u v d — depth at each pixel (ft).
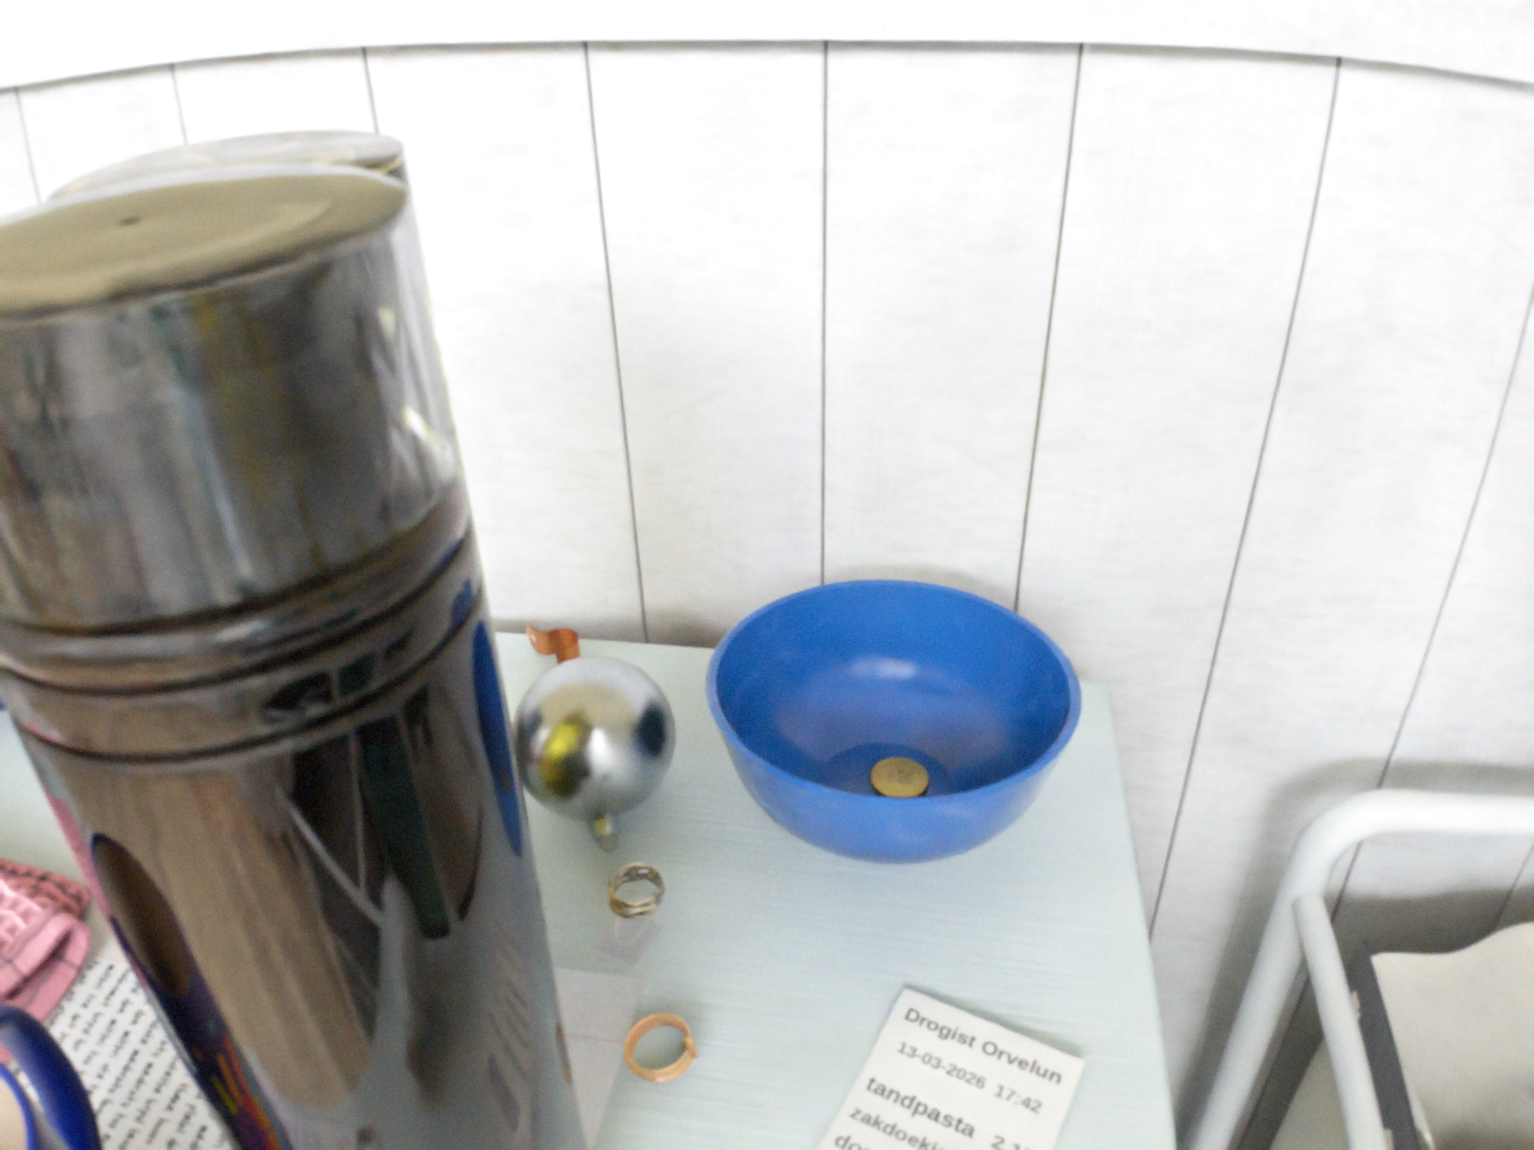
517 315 1.560
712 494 1.660
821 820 1.120
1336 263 1.351
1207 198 1.337
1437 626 1.586
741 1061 1.047
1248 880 1.888
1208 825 1.839
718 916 1.197
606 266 1.506
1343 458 1.478
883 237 1.422
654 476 1.660
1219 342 1.425
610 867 1.261
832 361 1.519
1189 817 1.837
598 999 1.108
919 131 1.350
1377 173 1.288
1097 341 1.448
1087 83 1.293
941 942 1.164
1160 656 1.684
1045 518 1.593
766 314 1.500
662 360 1.559
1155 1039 1.060
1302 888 1.566
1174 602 1.631
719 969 1.138
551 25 1.308
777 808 1.159
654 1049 1.060
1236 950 1.978
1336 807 1.521
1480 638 1.582
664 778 1.388
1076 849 1.276
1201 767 1.780
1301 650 1.640
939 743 1.391
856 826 1.106
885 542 1.656
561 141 1.425
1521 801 1.462
